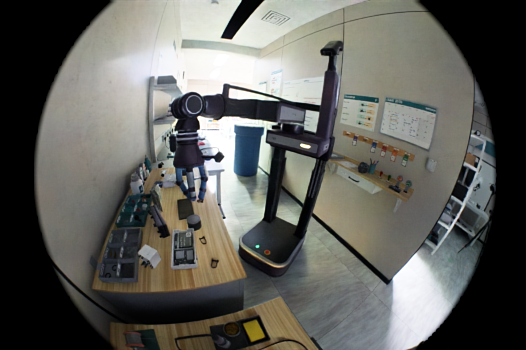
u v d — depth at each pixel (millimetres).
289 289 1033
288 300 934
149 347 136
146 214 486
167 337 192
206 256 402
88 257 205
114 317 180
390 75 858
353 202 1434
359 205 1365
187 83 6545
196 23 1585
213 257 404
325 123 838
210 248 434
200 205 634
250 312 334
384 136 1063
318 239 1623
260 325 292
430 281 765
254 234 1301
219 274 354
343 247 1499
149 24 510
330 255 1396
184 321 383
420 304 582
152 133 1129
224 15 1455
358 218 1373
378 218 1160
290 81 2140
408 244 845
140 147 895
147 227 442
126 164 647
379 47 837
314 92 1743
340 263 1288
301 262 1313
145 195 585
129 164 691
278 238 1285
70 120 174
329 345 539
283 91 2345
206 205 641
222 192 2357
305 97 1908
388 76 879
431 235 1352
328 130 848
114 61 331
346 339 556
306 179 2109
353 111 1308
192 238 446
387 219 1071
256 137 2703
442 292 543
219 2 1104
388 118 987
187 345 192
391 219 1033
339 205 1609
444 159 586
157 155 1454
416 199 822
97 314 117
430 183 708
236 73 5610
